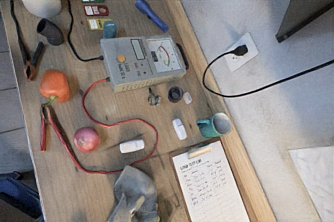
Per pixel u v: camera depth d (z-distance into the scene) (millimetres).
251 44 521
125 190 529
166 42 674
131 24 725
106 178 527
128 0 758
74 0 669
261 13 478
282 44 451
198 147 642
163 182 579
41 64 561
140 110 627
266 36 482
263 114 548
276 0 439
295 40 424
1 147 1169
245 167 641
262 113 550
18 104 1274
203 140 677
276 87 492
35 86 536
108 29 590
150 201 532
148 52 619
